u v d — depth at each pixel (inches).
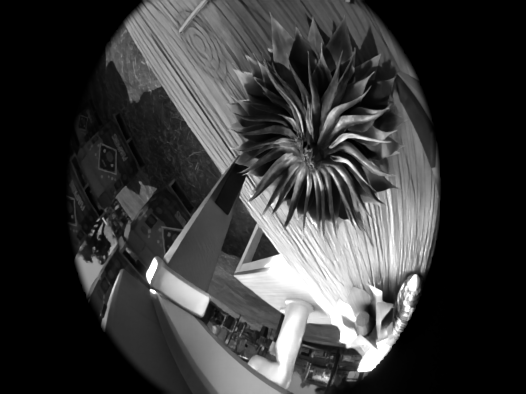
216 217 3.28
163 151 74.63
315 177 2.66
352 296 5.39
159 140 70.90
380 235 3.48
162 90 51.25
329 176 2.50
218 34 2.61
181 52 3.15
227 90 3.34
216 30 2.57
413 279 2.50
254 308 191.36
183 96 3.95
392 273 3.94
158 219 74.46
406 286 2.84
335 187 2.54
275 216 5.05
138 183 129.37
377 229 3.44
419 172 2.09
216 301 352.40
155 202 78.93
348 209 2.17
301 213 2.87
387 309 3.53
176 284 2.43
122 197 245.78
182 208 85.32
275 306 28.19
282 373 14.60
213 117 3.95
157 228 71.89
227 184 3.51
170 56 3.32
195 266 2.78
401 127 1.99
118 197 290.80
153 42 3.18
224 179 3.57
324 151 2.15
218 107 3.70
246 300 179.75
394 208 2.87
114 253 57.15
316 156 2.08
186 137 60.27
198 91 3.66
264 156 2.63
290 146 2.43
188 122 4.44
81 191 54.45
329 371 359.25
